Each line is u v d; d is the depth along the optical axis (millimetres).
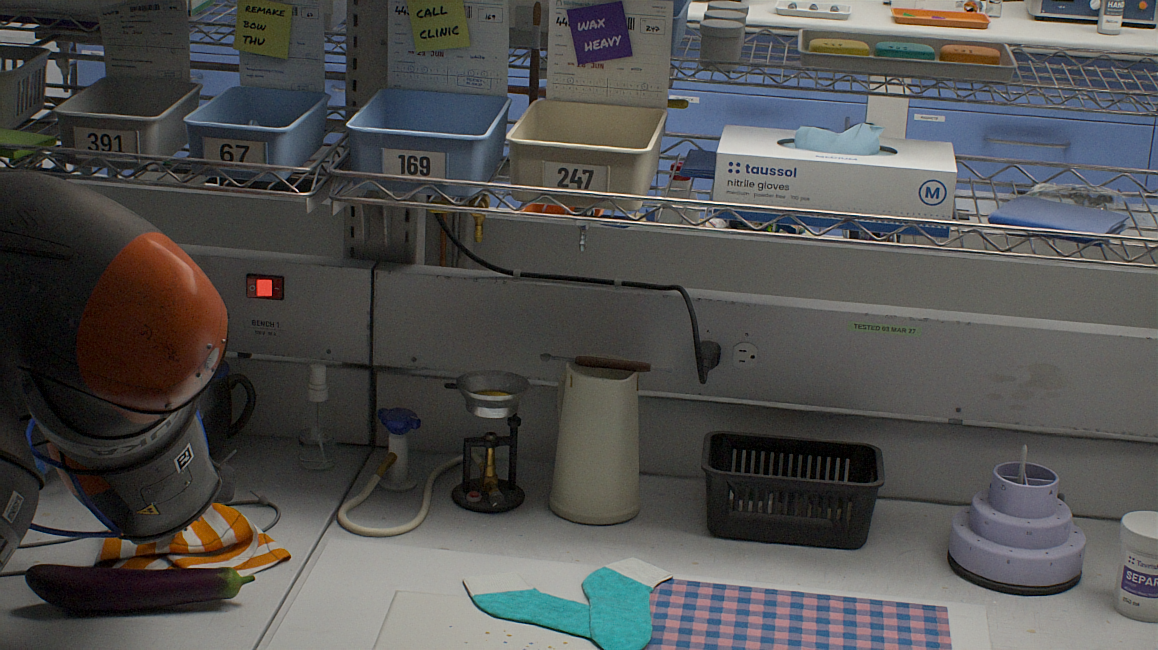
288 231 2841
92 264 1414
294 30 2211
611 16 2168
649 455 2408
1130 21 5052
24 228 1421
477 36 2201
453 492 2325
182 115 2179
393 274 2364
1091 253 2932
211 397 2350
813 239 2011
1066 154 4969
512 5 2798
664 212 3026
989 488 2246
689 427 2390
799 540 2248
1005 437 2342
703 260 2774
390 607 2051
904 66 2746
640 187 2041
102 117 2083
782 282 2769
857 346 2317
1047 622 2104
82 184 2860
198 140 2082
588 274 2802
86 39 2843
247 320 2408
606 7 2164
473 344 2379
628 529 2272
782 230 3234
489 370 2323
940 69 2742
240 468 2380
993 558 2159
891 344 2311
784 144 2086
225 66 2689
